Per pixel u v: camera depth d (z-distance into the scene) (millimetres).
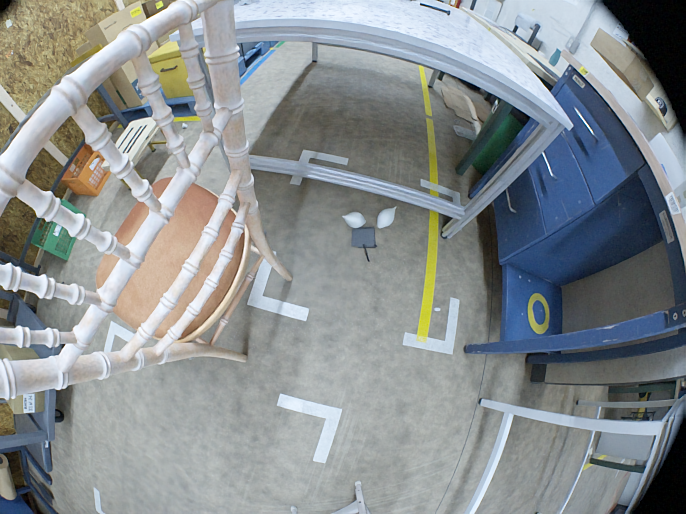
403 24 311
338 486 707
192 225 469
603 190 241
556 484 514
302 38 358
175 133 146
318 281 950
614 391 569
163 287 432
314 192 1071
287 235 1009
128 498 627
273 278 956
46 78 502
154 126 936
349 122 1222
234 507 669
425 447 741
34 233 858
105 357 207
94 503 567
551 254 552
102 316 154
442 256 974
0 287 668
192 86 141
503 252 721
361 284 944
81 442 700
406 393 815
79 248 1029
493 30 483
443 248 985
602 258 396
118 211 1085
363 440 767
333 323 902
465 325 883
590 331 271
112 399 796
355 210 1041
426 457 726
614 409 563
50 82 555
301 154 1142
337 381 839
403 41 302
